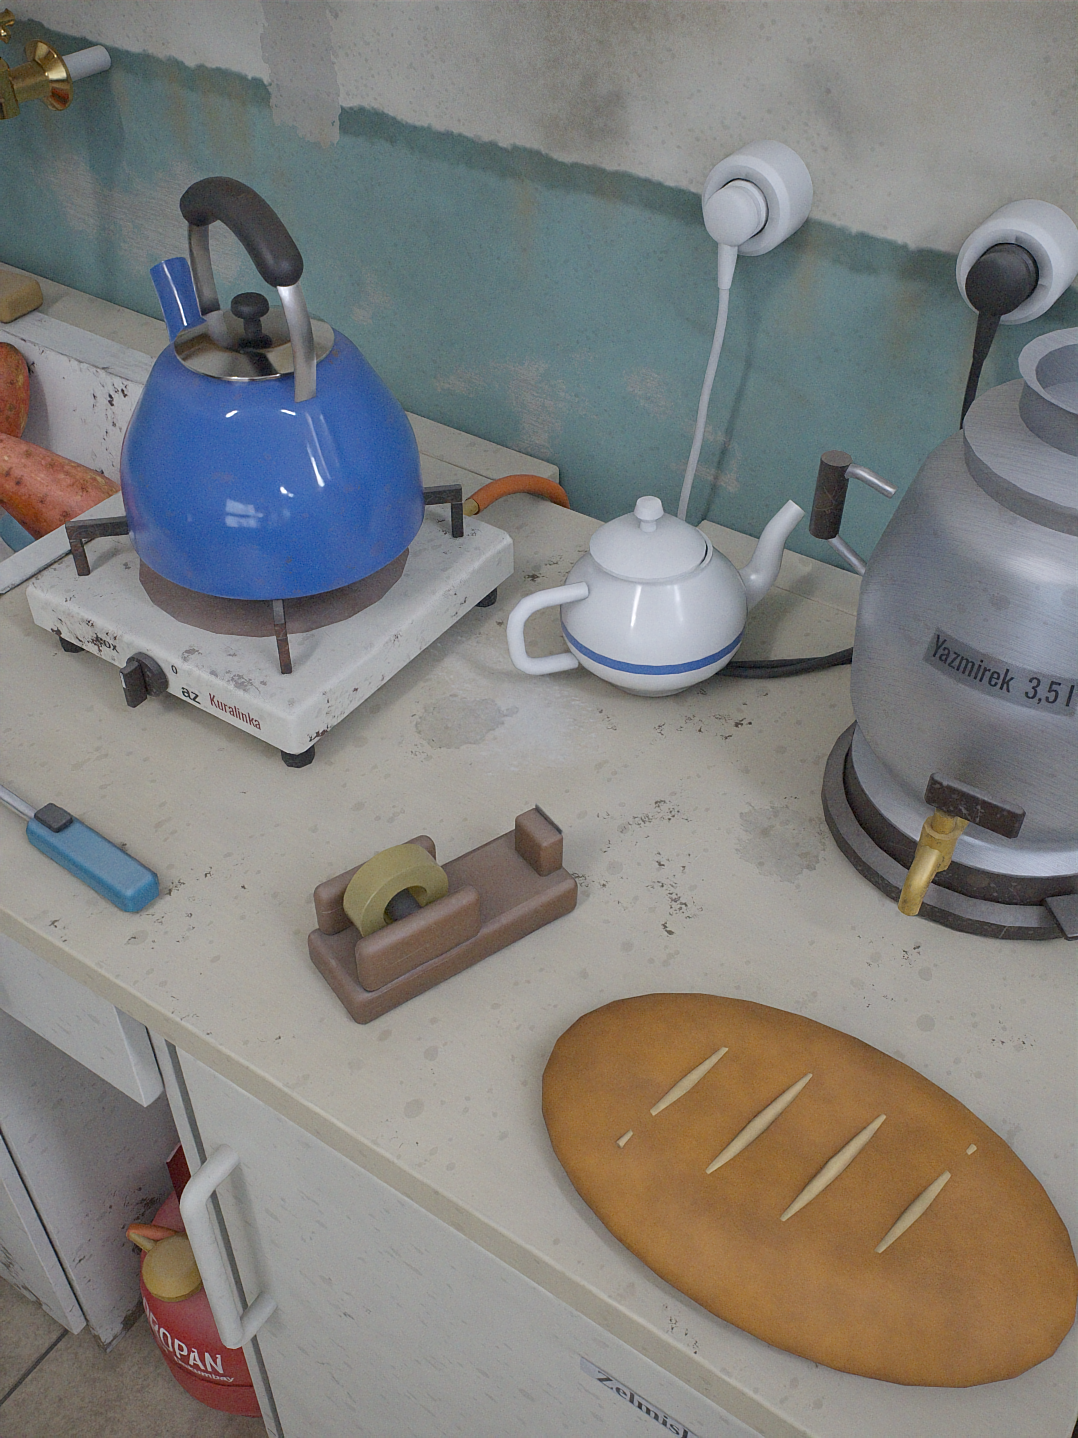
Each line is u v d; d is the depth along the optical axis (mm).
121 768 893
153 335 1344
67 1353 1481
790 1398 604
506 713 936
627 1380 711
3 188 1398
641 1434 740
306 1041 738
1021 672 676
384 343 1216
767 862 838
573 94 975
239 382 815
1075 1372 615
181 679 891
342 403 833
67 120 1287
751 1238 617
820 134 890
